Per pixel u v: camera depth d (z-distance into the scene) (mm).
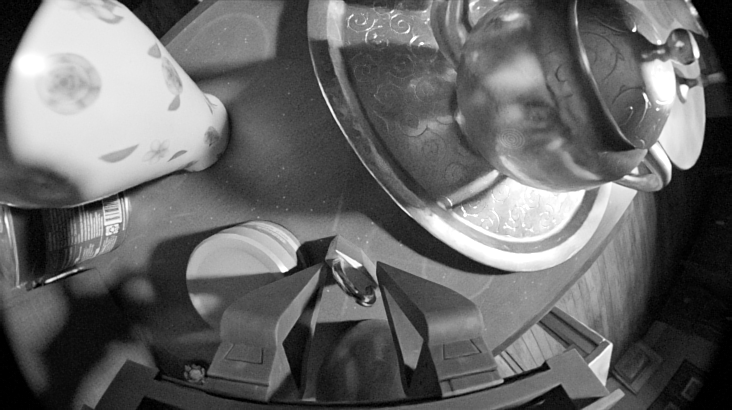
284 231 157
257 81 152
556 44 59
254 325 62
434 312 69
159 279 165
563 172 85
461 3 88
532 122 79
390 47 153
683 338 846
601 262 1039
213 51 145
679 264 1185
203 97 117
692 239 1180
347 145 162
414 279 102
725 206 818
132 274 162
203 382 173
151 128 69
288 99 155
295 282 98
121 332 150
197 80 148
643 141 56
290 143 159
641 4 183
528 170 99
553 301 214
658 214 1057
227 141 154
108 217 131
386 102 158
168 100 75
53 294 97
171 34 155
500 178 170
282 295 82
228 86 150
